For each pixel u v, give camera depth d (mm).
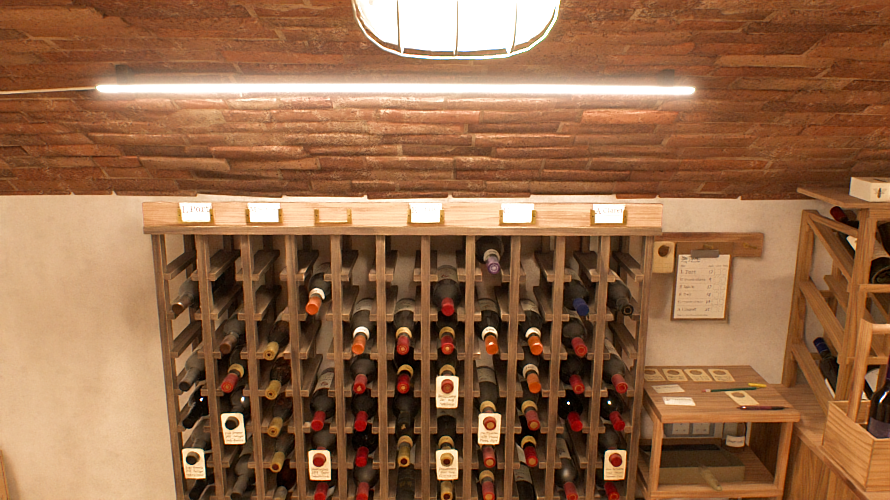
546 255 2076
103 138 1809
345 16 1193
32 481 2301
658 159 1929
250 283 1876
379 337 1912
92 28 1265
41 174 1978
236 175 1999
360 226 1830
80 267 2140
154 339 2194
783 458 1975
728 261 2121
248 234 1832
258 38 1316
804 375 2241
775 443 2103
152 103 1628
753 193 2097
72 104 1639
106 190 2080
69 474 2296
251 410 1957
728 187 2066
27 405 2240
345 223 1821
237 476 2060
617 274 2150
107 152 1880
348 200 2102
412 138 1823
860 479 1674
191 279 1961
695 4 1131
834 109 1670
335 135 1807
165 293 1887
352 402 2021
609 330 2200
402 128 1768
